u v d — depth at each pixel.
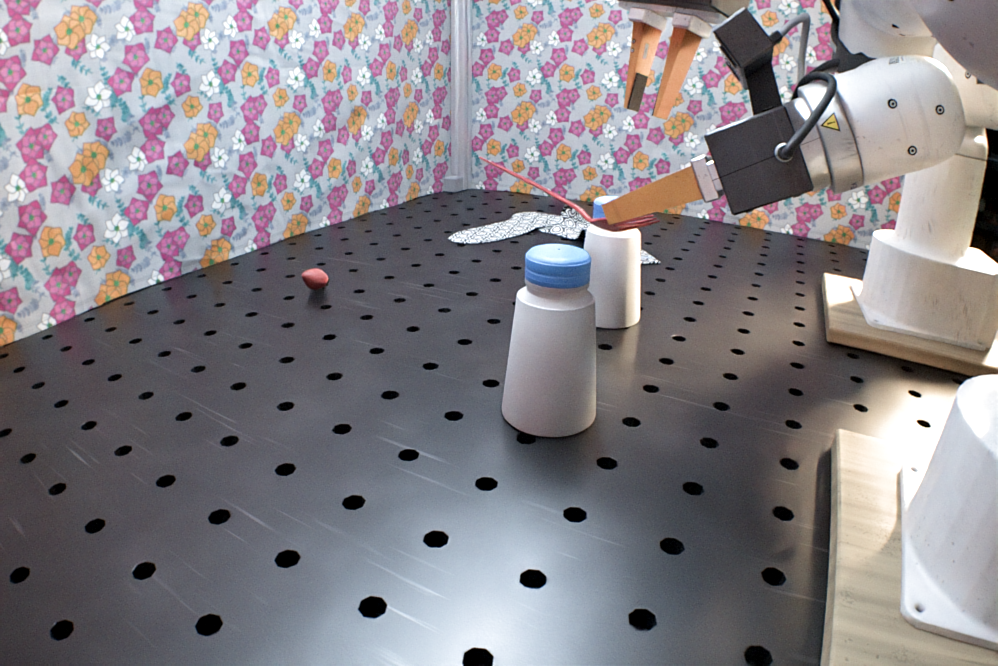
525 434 0.355
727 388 0.403
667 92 0.421
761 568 0.245
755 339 0.482
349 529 0.275
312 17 0.708
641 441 0.345
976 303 0.419
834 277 0.608
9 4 0.374
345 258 0.689
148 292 0.589
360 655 0.208
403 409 0.378
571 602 0.234
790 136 0.306
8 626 0.194
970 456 0.186
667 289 0.596
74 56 0.455
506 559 0.258
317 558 0.256
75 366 0.426
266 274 0.637
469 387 0.406
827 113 0.305
